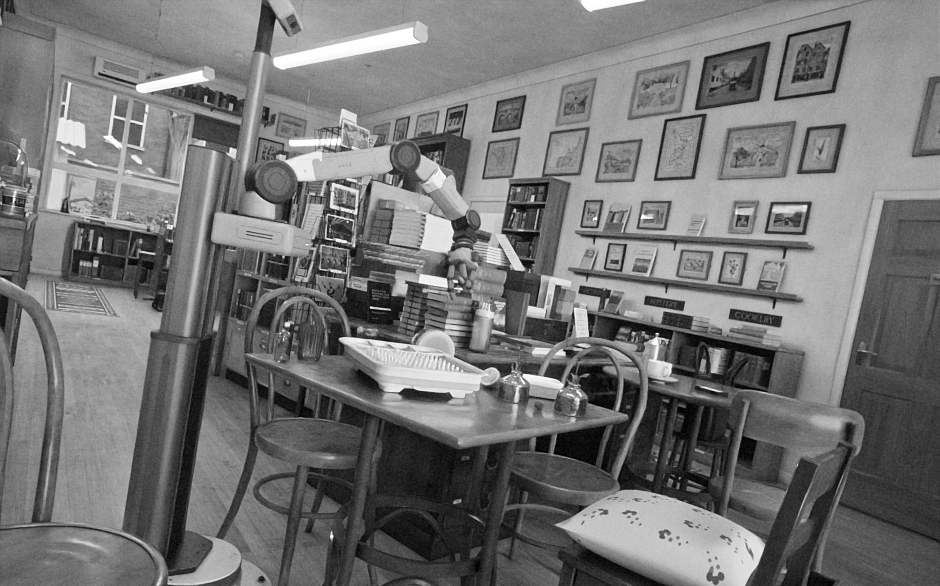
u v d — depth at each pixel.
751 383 4.340
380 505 1.862
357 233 3.380
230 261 4.683
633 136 5.939
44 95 5.704
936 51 3.957
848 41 4.401
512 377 1.619
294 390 3.895
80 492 2.295
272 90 10.309
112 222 9.466
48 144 8.911
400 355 1.638
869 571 2.946
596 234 6.057
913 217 3.944
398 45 4.178
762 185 4.801
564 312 3.772
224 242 1.558
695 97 5.406
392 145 1.787
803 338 4.409
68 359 4.275
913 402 3.834
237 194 1.775
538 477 1.961
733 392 2.657
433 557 2.258
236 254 4.559
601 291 5.763
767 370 4.343
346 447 1.915
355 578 2.032
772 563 1.132
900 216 4.004
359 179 3.283
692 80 5.453
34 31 5.606
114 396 3.594
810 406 1.966
